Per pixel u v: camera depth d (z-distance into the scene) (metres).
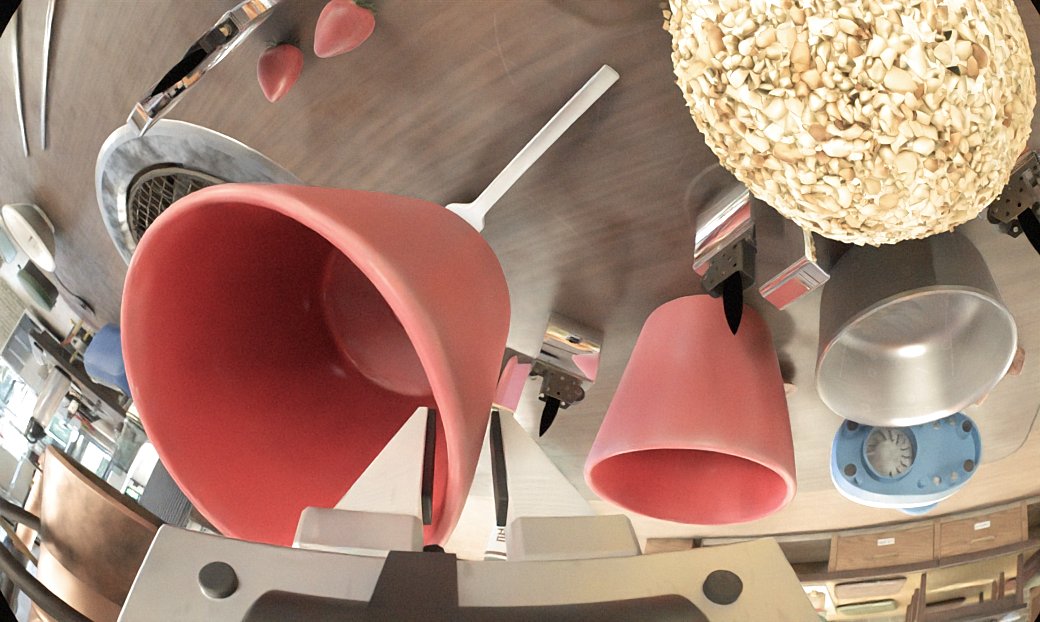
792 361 0.291
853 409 0.225
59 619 0.155
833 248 0.219
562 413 0.418
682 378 0.230
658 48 0.174
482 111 0.219
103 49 0.223
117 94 0.255
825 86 0.088
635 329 0.309
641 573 0.069
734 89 0.104
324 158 0.265
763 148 0.109
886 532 2.189
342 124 0.243
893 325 0.232
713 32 0.100
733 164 0.126
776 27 0.088
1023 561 1.637
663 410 0.220
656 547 3.043
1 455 3.798
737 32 0.095
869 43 0.077
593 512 0.095
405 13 0.187
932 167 0.085
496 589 0.065
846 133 0.090
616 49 0.179
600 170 0.228
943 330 0.214
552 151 0.227
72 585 0.209
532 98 0.207
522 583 0.067
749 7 0.090
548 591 0.066
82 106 0.271
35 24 0.205
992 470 1.546
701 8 0.102
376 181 0.270
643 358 0.259
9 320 4.256
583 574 0.069
